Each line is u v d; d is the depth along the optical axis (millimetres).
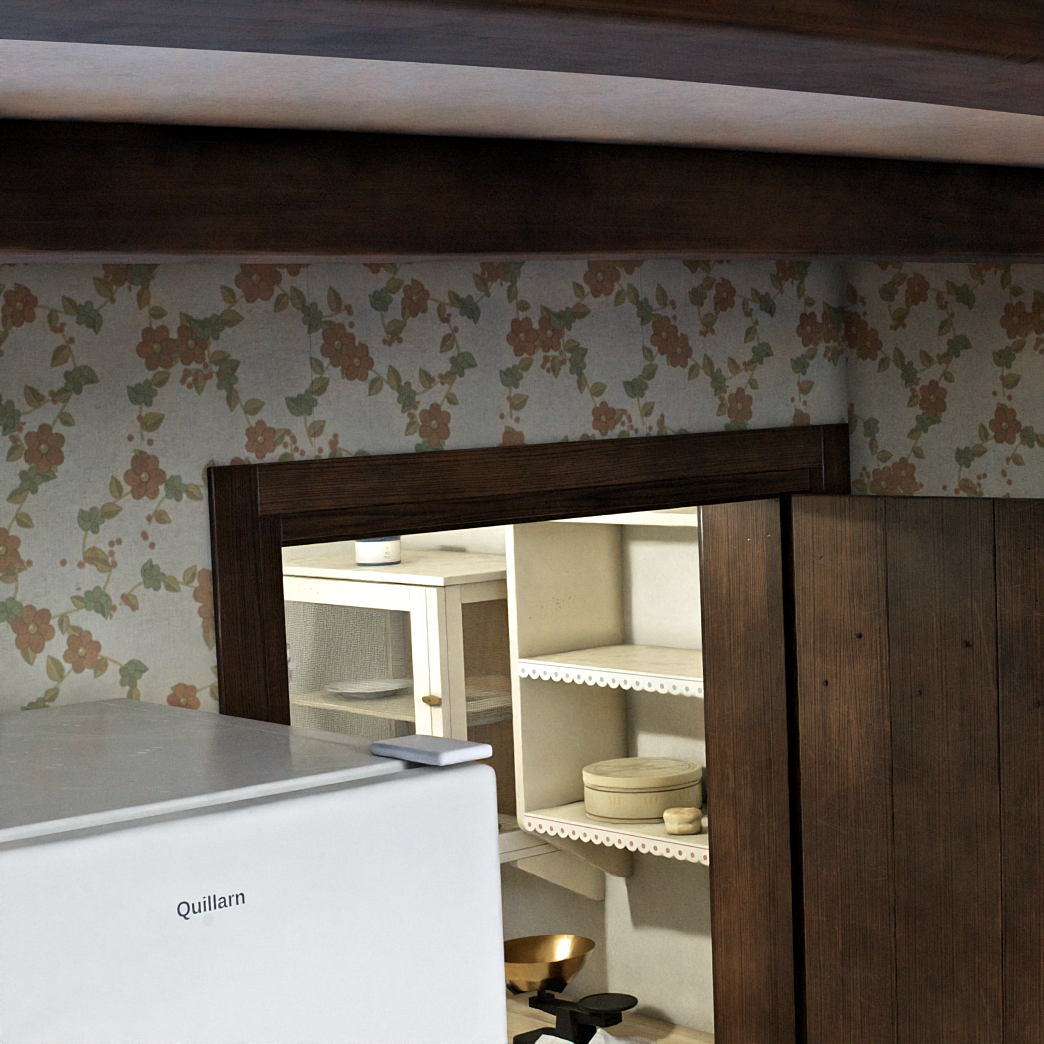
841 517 3033
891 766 2999
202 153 1260
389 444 2670
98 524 2414
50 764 1981
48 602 2375
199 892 1730
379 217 1342
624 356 2917
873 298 3153
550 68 567
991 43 572
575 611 4244
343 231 1325
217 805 1782
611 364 2902
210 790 1827
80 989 1662
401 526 2671
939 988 2958
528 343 2809
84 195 1211
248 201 1281
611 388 2903
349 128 1315
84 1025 1665
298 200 1304
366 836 1836
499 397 2780
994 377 3003
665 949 4304
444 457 2711
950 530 2893
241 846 1755
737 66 578
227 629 2513
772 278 3097
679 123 1362
